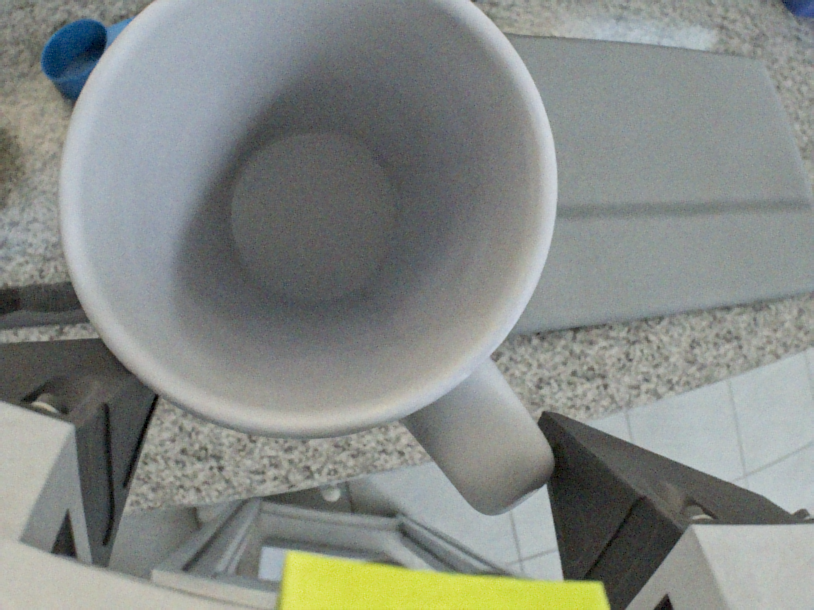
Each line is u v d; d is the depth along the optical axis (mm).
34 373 83
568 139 435
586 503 114
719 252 438
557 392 400
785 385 1441
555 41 456
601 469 112
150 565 1098
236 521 718
